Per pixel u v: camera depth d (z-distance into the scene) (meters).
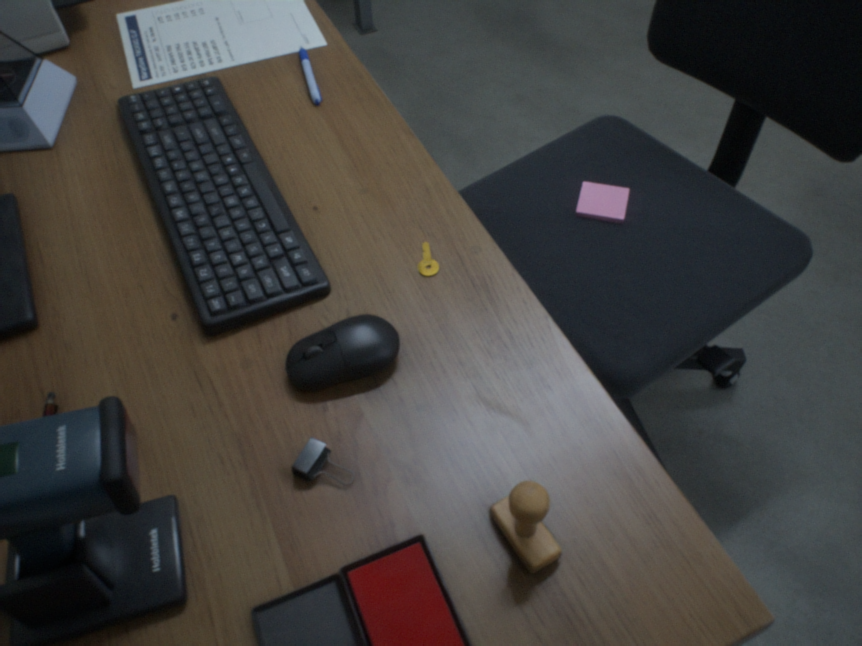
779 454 1.482
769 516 1.401
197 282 0.784
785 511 1.407
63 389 0.727
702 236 1.184
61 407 0.713
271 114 1.000
